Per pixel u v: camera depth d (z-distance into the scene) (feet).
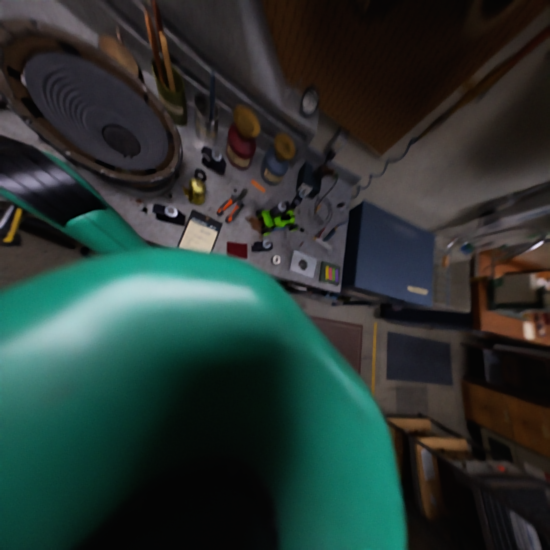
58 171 0.869
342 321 7.128
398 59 2.186
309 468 0.268
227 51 1.997
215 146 2.598
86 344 0.183
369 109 2.548
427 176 3.493
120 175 1.747
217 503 0.192
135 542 0.174
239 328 0.242
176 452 0.205
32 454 0.171
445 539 5.597
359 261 3.451
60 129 1.678
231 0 1.772
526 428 8.280
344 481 0.289
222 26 1.884
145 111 1.942
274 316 0.265
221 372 0.228
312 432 0.274
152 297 0.206
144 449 0.195
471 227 4.767
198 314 0.223
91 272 0.194
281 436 0.254
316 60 2.230
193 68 2.177
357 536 0.289
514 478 5.676
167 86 2.302
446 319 6.085
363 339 7.501
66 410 0.177
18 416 0.169
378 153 3.051
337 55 2.185
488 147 3.035
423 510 6.011
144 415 0.196
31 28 1.679
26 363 0.171
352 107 2.544
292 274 2.942
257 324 0.253
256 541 0.187
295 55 2.222
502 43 2.138
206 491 0.200
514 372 9.622
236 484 0.227
